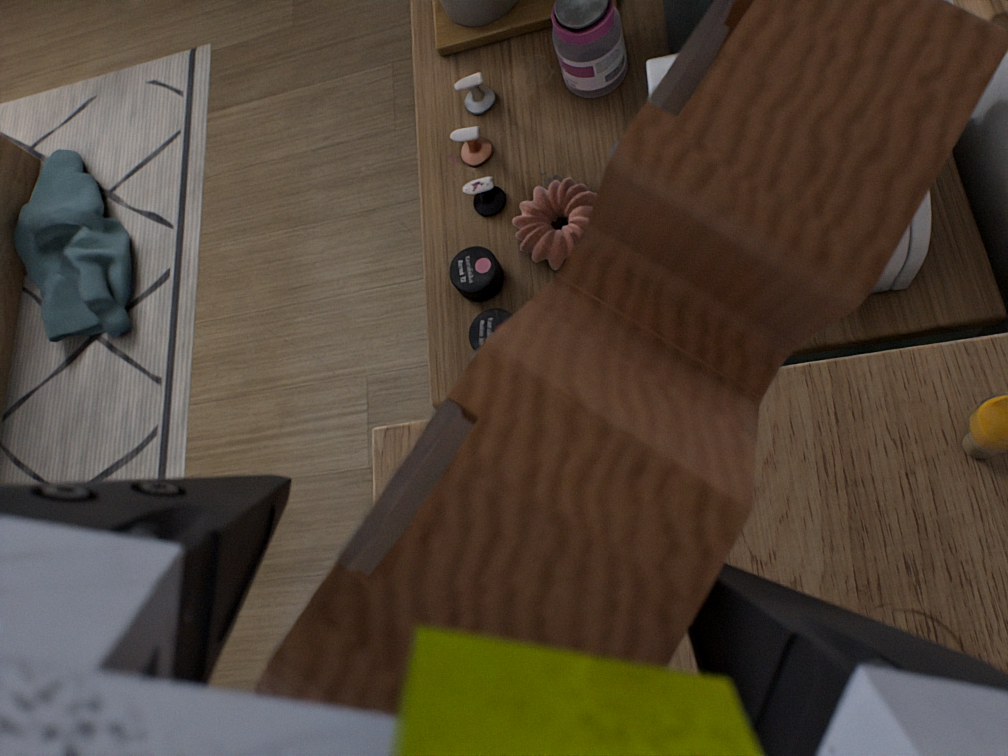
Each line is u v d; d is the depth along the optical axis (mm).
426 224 673
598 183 637
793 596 130
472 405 135
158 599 79
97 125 1962
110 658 69
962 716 85
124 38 2047
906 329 532
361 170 1680
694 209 149
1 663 63
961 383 420
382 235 1609
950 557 396
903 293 540
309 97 1792
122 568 79
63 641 68
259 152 1783
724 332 177
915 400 424
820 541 415
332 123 1747
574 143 656
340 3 1860
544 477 132
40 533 81
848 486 419
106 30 2078
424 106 716
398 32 1777
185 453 1576
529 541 129
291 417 1532
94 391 1690
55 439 1678
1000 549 391
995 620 382
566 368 144
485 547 129
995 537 393
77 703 61
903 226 145
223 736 61
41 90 2076
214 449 1560
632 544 129
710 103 151
